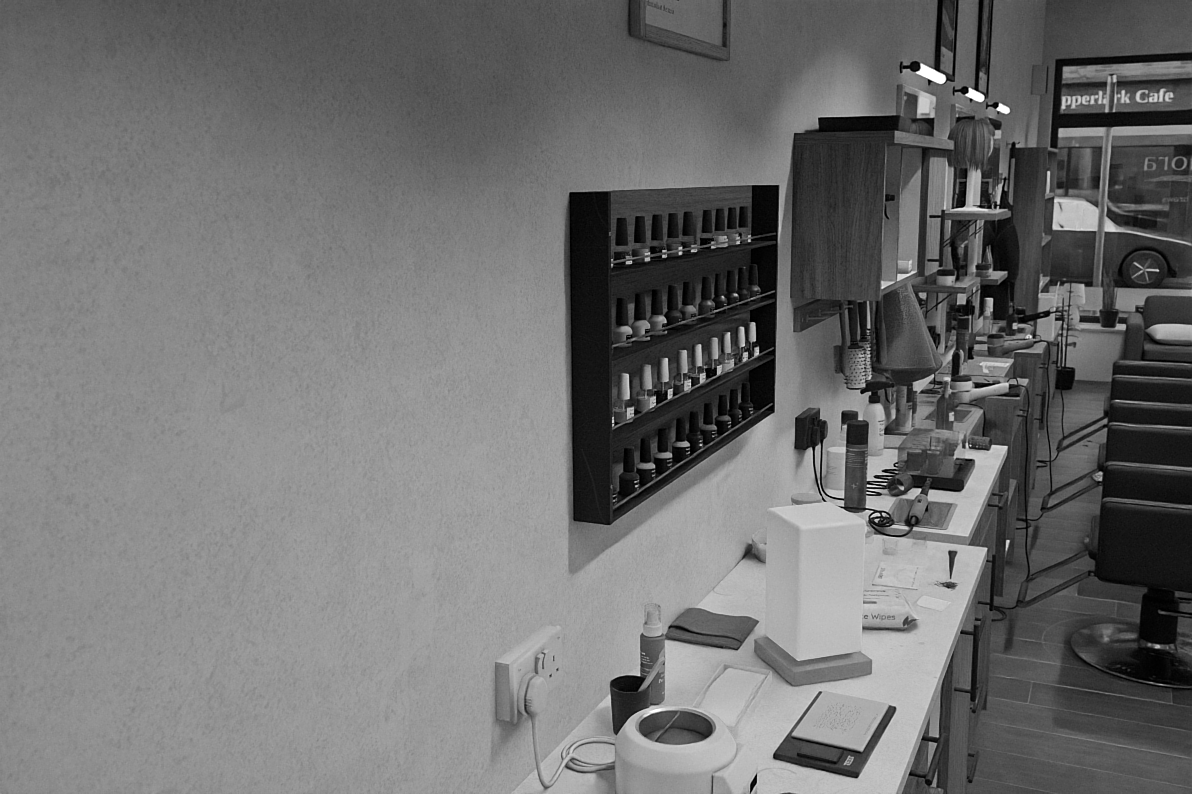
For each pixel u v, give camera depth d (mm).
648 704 1810
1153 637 4233
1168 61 9623
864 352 3458
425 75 1333
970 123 4733
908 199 3372
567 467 1756
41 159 872
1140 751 3594
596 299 1706
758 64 2506
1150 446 5137
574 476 1772
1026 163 7799
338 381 1222
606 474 1748
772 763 1729
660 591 2168
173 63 984
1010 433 4769
